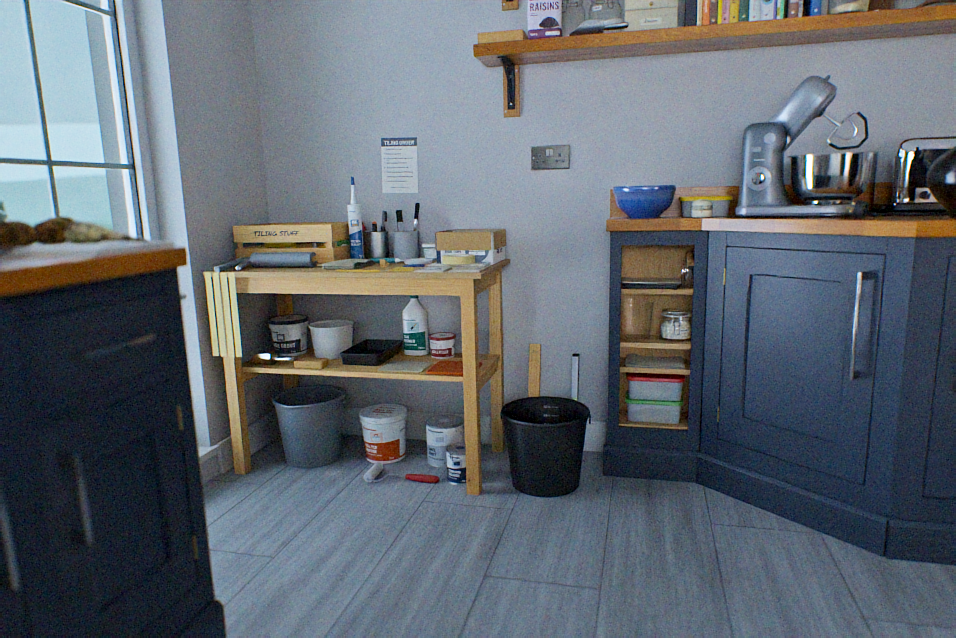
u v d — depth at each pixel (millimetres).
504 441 2612
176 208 2235
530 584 1704
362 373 2292
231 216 2485
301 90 2593
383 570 1785
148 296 1267
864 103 2139
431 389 2704
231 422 2402
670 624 1533
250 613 1613
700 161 2292
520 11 2340
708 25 2022
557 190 2428
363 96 2537
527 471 2182
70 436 1101
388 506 2156
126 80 2132
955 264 1626
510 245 2510
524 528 1992
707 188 2286
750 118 2228
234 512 2140
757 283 2011
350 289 2200
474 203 2513
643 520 2022
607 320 2476
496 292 2467
